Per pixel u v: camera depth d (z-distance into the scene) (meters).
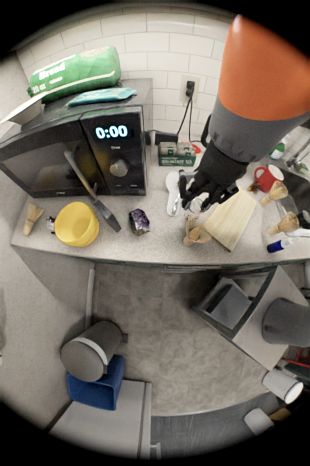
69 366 0.457
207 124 0.355
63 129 0.184
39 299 0.495
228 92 0.091
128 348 0.944
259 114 0.085
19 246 0.387
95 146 0.233
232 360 0.858
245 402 0.586
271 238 0.374
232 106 0.099
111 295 1.124
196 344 0.955
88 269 1.085
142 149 0.246
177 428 0.505
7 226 0.346
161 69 0.290
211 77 0.294
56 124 0.172
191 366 0.867
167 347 0.952
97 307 1.077
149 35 0.167
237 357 0.865
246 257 0.354
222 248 0.364
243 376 0.759
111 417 0.341
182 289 1.150
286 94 0.051
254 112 0.087
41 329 0.455
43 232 0.378
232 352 0.894
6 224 0.341
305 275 1.116
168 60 0.255
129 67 0.281
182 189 0.251
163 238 0.375
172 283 1.170
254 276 0.681
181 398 0.712
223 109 0.112
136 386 0.710
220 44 0.164
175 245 0.368
